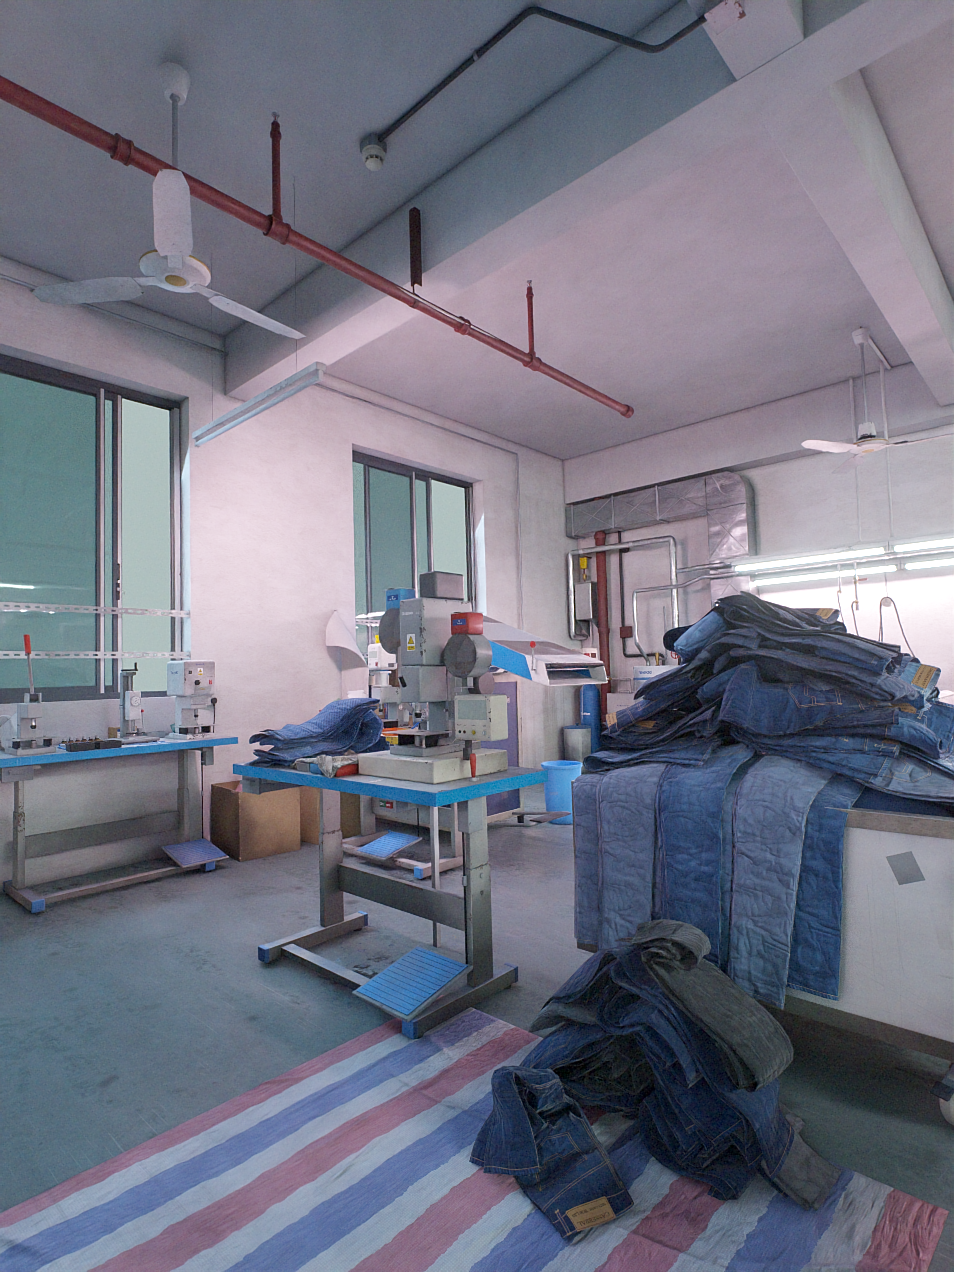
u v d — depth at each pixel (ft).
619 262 13.089
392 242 11.481
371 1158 5.043
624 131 8.447
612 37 7.335
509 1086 4.956
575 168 8.943
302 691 16.536
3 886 11.708
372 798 14.529
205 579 14.879
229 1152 5.147
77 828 12.149
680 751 7.120
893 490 18.732
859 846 5.671
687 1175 4.728
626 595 24.359
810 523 20.184
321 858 9.239
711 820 6.366
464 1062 6.253
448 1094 5.788
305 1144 5.214
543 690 23.700
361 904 10.683
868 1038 6.465
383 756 7.407
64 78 8.756
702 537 22.460
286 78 8.856
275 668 16.028
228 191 10.885
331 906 9.265
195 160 10.213
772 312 15.102
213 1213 4.559
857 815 5.677
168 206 7.167
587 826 7.399
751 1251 4.145
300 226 11.784
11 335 12.402
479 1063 6.236
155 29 8.132
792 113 7.956
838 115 8.001
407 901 8.379
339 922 9.348
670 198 11.336
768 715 6.511
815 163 8.764
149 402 14.754
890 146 10.282
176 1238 4.361
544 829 15.401
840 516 19.632
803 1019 6.847
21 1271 4.141
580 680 14.229
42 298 8.802
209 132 9.697
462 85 9.039
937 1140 5.059
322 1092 5.858
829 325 15.750
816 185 9.170
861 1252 4.110
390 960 8.552
